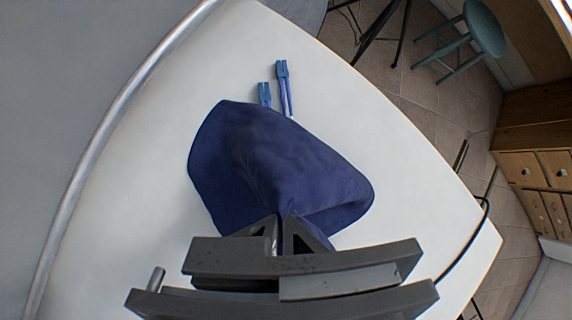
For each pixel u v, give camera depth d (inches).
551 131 25.42
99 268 7.17
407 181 8.85
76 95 3.97
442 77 40.54
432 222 8.99
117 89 5.40
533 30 24.76
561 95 24.97
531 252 45.38
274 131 6.76
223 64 8.12
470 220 9.36
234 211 7.75
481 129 41.79
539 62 28.17
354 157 8.59
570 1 11.15
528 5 22.18
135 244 7.49
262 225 3.97
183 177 7.84
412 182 8.88
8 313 3.63
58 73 3.10
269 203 5.04
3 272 3.23
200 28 8.05
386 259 2.28
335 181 6.10
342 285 2.16
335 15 37.92
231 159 7.61
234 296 2.33
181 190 7.82
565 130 22.27
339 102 8.59
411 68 39.06
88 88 4.25
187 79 7.95
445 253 9.09
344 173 6.61
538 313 36.35
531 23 24.14
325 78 8.55
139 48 5.15
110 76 4.79
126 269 7.36
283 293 2.16
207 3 6.05
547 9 11.77
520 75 35.98
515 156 34.35
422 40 40.29
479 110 41.92
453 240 9.17
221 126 7.93
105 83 4.76
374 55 38.50
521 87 38.01
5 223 3.05
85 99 4.36
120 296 7.23
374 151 8.70
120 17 3.76
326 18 37.67
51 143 3.87
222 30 8.15
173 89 7.88
